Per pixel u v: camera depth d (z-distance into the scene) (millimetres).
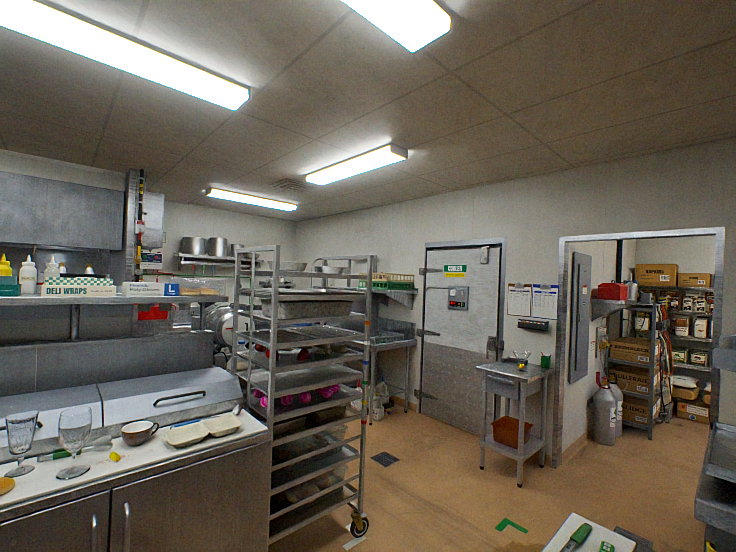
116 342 1887
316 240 5998
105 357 1855
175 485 1326
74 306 1788
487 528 2268
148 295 1777
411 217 4392
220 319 2613
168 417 1604
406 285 4231
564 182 3069
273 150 2885
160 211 3756
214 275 5526
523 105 2009
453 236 3915
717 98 1859
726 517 569
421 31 1345
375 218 4893
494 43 1502
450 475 2875
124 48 1533
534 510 2468
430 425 3863
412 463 3041
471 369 3691
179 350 2101
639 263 5092
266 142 2717
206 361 2209
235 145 2806
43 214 3308
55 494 1099
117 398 1537
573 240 2998
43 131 2671
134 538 1239
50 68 1821
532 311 3234
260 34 1503
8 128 2639
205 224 5415
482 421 2985
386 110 2131
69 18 1405
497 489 2704
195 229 5318
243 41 1552
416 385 4245
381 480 2765
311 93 1968
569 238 3022
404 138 2539
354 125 2356
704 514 588
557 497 2631
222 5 1349
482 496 2608
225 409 1782
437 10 1276
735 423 2255
